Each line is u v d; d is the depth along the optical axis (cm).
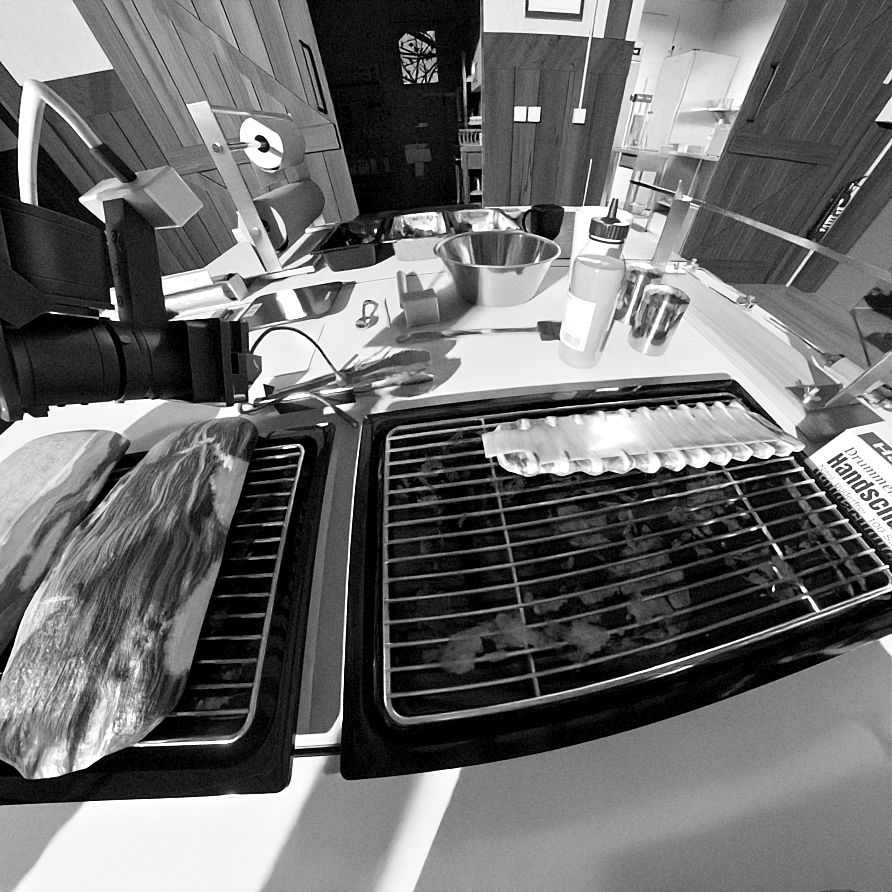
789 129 153.4
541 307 53.6
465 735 16.7
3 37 90.3
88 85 106.3
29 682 14.2
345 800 15.5
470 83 295.7
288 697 17.6
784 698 17.6
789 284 251.0
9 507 21.2
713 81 316.4
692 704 16.7
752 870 12.7
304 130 134.8
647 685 18.3
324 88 124.0
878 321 211.4
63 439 27.0
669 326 39.4
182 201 14.7
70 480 24.3
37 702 13.7
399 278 58.8
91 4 88.5
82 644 15.6
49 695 13.9
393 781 16.2
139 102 112.9
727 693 16.9
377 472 30.4
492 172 169.7
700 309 51.1
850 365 38.6
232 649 20.6
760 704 17.6
